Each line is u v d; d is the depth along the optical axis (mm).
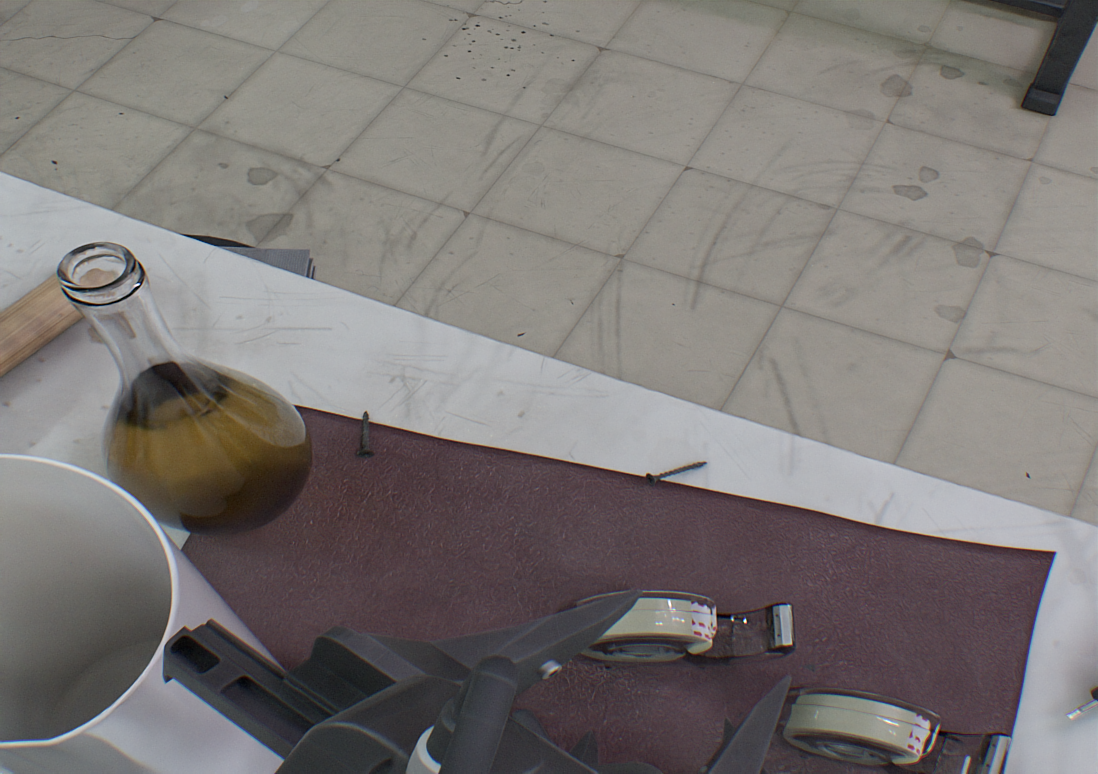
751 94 2009
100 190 1895
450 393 734
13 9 2180
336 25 2134
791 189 1874
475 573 655
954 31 2102
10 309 746
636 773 398
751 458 700
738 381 1651
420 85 2035
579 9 2151
